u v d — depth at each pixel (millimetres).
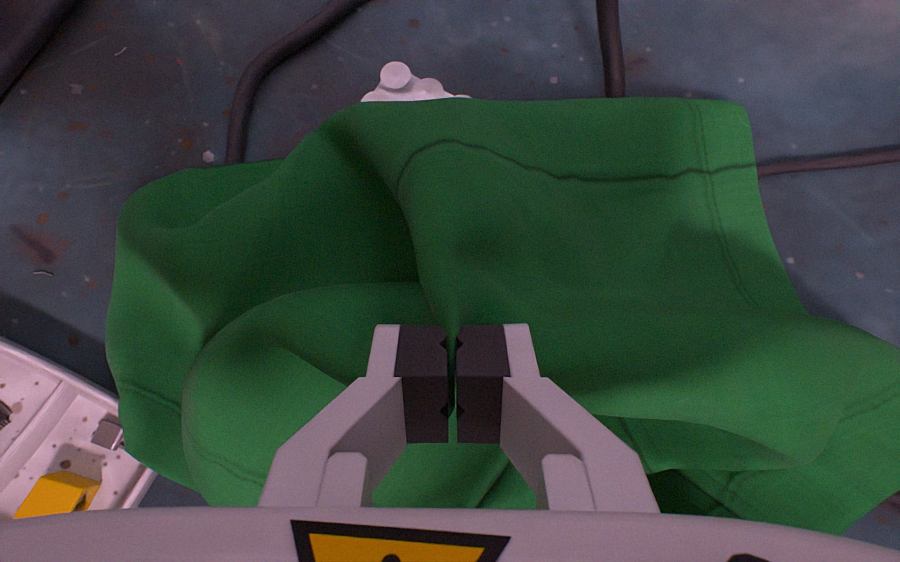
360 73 217
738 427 130
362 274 174
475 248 120
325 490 71
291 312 134
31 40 216
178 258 158
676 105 190
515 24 219
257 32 223
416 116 146
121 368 172
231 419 155
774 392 129
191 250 156
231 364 143
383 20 222
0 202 209
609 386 118
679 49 213
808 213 195
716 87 208
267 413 159
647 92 209
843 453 168
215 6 227
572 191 169
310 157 175
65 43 224
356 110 163
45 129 216
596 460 74
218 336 147
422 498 160
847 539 59
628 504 68
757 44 211
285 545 57
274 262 161
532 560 55
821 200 196
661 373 120
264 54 212
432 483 160
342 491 71
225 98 216
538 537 57
